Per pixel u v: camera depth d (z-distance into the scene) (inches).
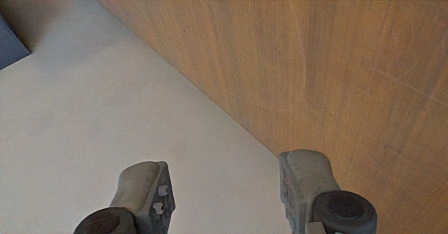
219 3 8.87
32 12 21.48
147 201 3.24
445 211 6.78
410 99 5.70
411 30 4.91
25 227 12.46
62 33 19.62
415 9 4.68
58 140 14.74
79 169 13.63
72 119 15.37
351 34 5.85
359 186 8.86
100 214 3.06
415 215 7.67
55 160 14.10
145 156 13.49
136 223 3.16
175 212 11.84
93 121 15.09
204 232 11.25
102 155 13.87
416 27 4.82
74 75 17.21
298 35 7.01
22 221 12.63
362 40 5.74
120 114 15.10
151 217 3.17
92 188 12.99
